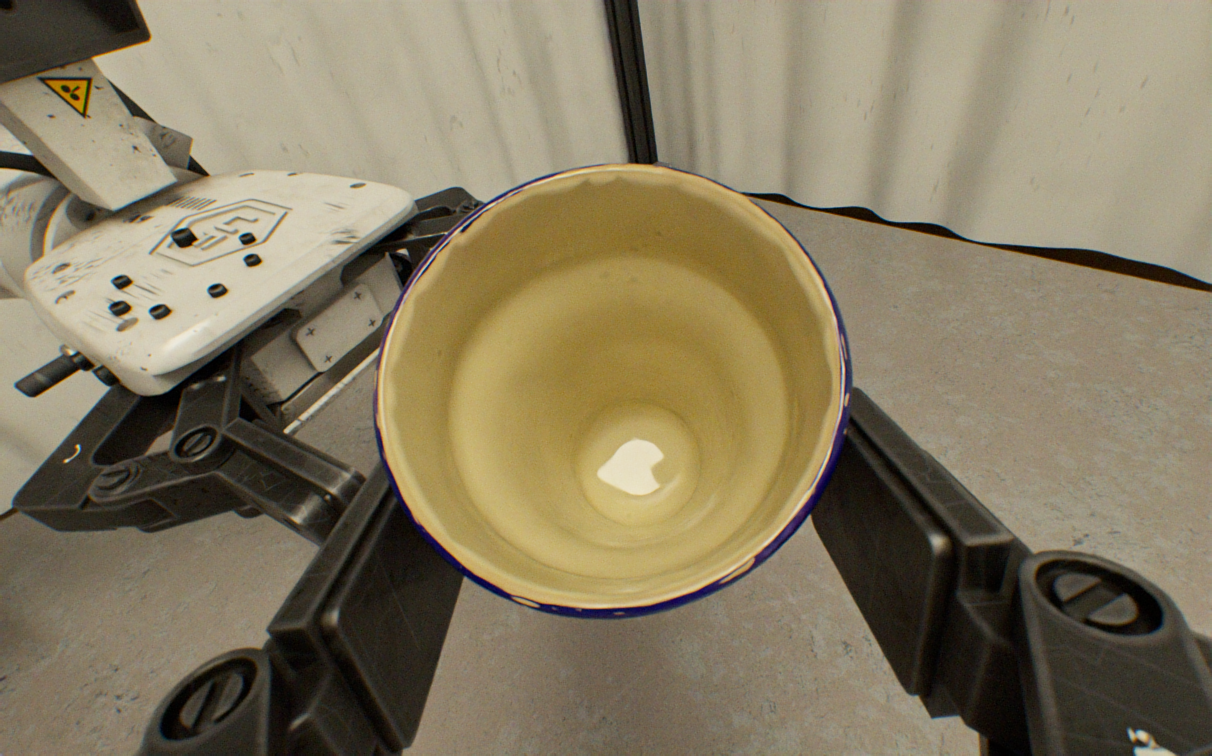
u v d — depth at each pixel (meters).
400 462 0.084
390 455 0.083
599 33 0.877
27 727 0.429
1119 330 0.503
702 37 0.806
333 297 0.167
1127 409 0.437
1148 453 0.404
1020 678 0.054
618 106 0.969
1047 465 0.414
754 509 0.097
